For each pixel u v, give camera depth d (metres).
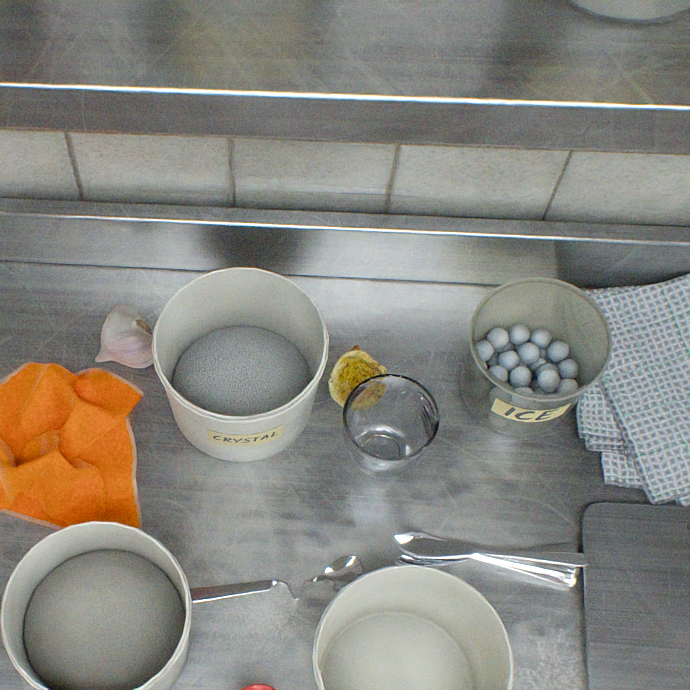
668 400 1.063
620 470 1.055
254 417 0.969
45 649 0.956
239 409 1.071
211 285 1.039
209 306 1.069
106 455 1.095
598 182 1.019
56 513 1.069
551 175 1.016
